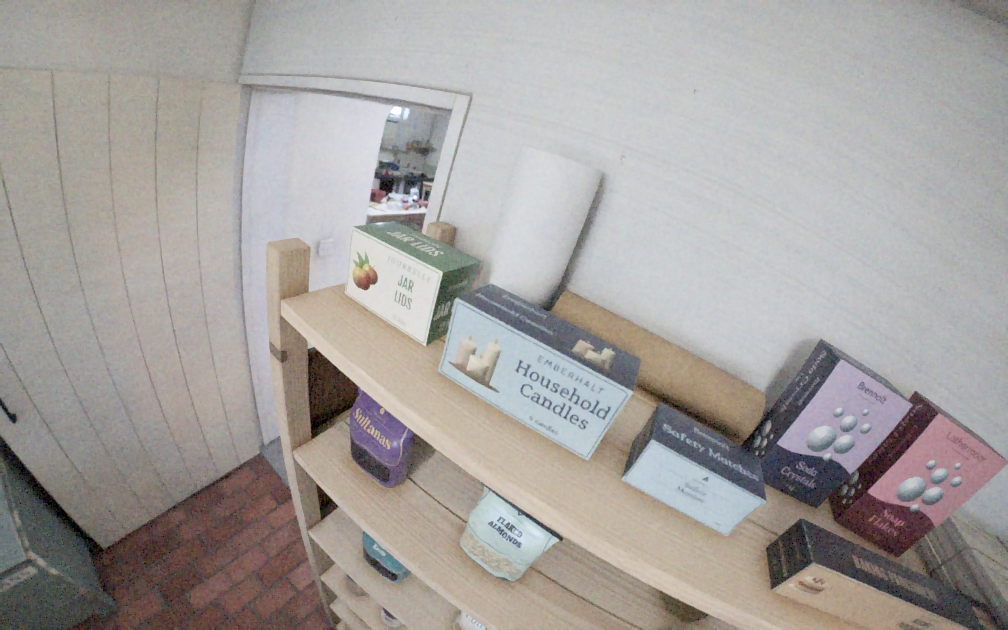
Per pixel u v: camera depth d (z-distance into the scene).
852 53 0.248
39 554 0.468
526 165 0.391
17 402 0.525
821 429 0.275
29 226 0.471
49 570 0.486
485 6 0.466
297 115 1.205
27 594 0.417
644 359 0.401
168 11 0.583
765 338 0.413
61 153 0.485
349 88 0.659
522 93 0.488
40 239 0.509
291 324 0.358
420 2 0.516
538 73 0.466
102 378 0.810
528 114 0.495
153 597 0.859
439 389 0.321
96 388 0.793
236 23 0.784
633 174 0.448
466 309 0.304
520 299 0.345
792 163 0.338
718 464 0.249
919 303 0.282
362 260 0.382
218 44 0.779
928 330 0.280
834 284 0.346
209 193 0.987
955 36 0.167
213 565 1.130
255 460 1.727
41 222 0.498
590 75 0.432
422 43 0.542
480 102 0.526
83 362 0.729
